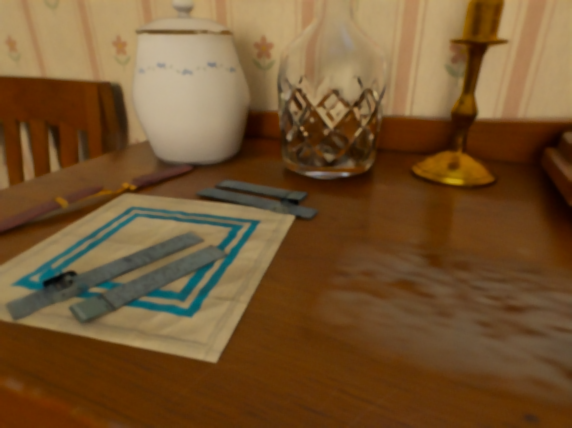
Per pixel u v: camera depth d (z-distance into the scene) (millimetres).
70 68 680
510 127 428
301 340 185
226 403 153
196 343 181
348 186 373
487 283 226
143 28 377
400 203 336
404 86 489
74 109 659
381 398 155
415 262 248
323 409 151
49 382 162
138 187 363
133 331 189
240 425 144
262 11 516
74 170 415
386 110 509
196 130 399
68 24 643
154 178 376
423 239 276
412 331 190
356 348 180
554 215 314
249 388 159
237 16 532
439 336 187
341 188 368
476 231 288
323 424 145
